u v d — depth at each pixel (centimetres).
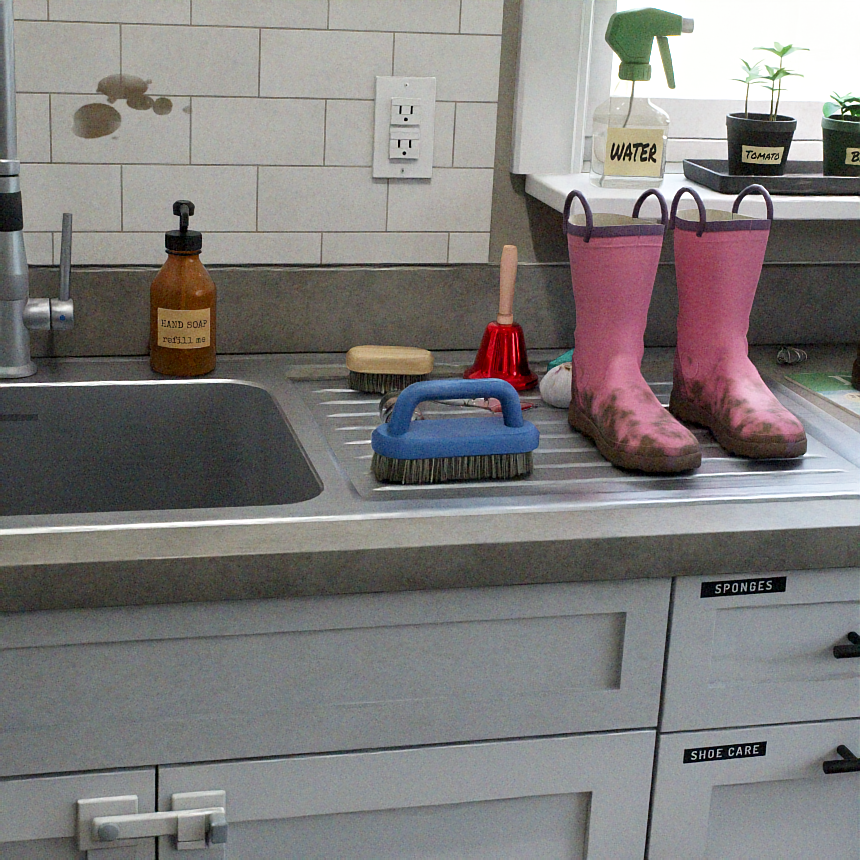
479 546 137.9
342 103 186.0
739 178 184.5
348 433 165.7
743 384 167.7
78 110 179.3
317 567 134.9
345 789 144.6
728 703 151.6
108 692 137.3
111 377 178.5
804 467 162.4
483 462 153.6
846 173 191.8
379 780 145.2
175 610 135.7
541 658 146.3
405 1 184.3
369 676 142.8
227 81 182.2
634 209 168.2
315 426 166.2
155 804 150.4
